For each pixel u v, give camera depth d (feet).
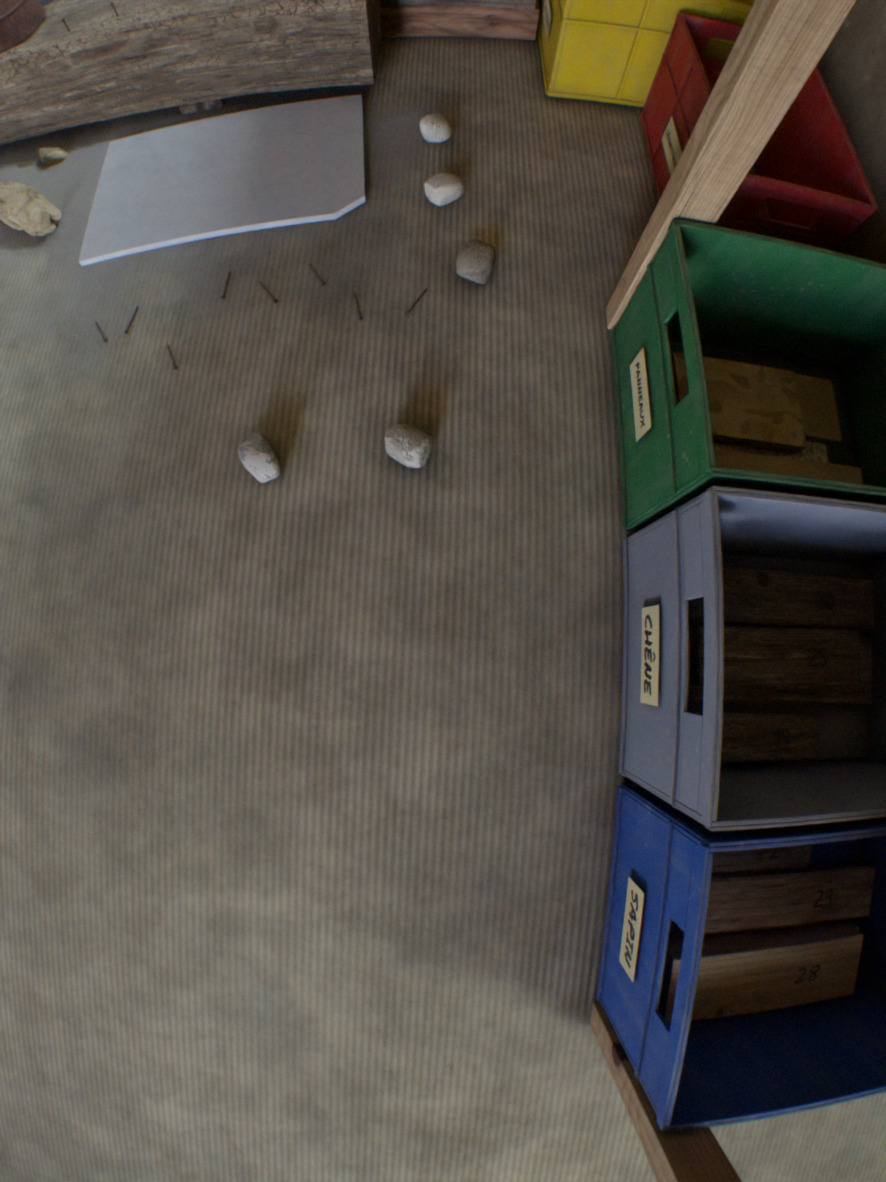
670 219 1.483
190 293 2.295
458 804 1.943
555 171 2.319
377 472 2.129
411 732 1.989
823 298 1.639
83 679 2.073
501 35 2.468
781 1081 1.180
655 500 1.728
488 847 1.915
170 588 2.107
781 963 1.532
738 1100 1.140
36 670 2.088
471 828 1.929
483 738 1.973
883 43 1.441
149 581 2.115
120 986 1.884
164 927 1.918
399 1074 1.792
